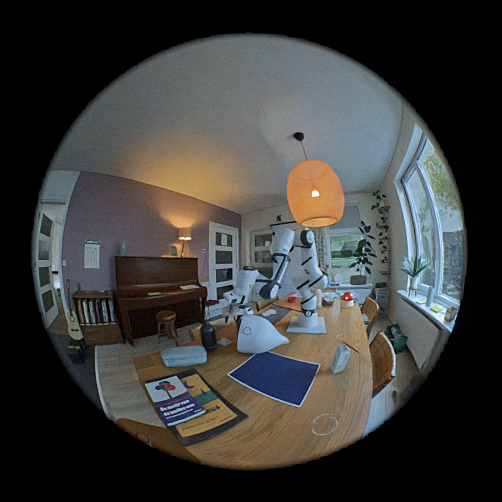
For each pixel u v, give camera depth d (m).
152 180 1.783
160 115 0.641
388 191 1.365
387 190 1.393
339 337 0.595
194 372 0.390
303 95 0.546
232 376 0.403
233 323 1.040
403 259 1.153
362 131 0.711
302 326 0.820
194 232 2.774
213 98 0.624
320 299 1.181
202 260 2.921
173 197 2.331
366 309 0.989
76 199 0.660
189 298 1.893
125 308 1.066
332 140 1.058
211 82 0.428
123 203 1.489
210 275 3.063
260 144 1.338
